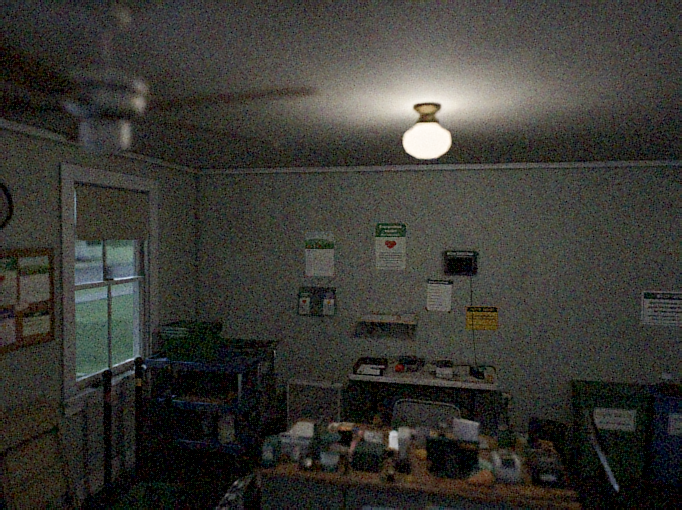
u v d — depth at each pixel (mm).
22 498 2821
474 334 4448
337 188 4667
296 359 4815
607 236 4186
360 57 1794
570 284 4262
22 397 3001
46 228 3155
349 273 4672
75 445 3434
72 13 1456
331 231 4693
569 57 1773
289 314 4814
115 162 3785
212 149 3809
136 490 3279
